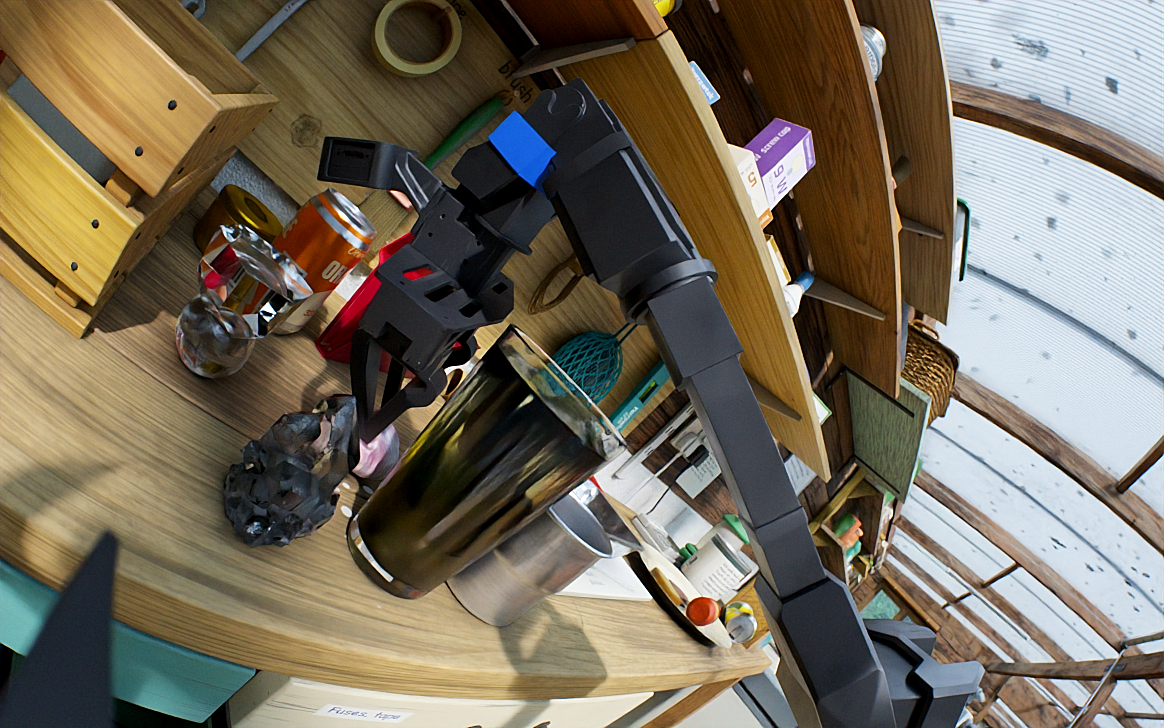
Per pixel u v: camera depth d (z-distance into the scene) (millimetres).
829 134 613
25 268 113
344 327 388
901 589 4823
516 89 526
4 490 70
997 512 1987
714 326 175
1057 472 1285
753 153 547
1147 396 633
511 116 213
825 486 1840
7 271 103
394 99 470
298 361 338
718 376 174
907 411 1125
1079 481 1037
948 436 2057
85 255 126
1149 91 241
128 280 200
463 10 444
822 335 1170
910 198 857
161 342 201
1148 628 703
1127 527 871
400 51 443
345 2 383
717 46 617
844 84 502
